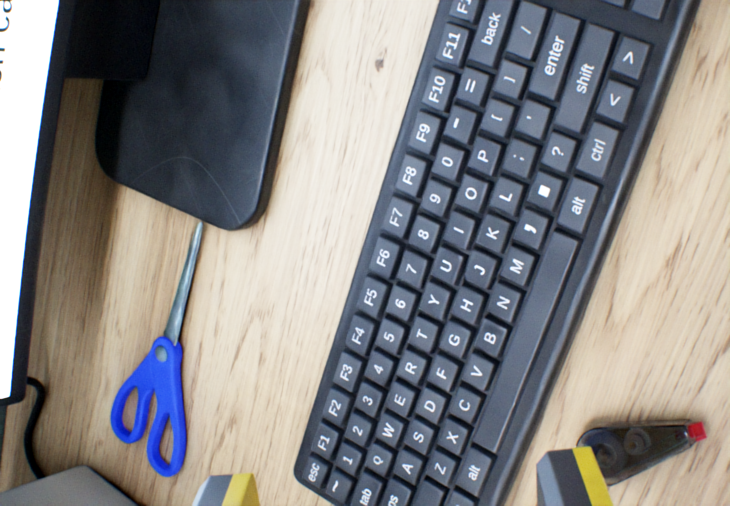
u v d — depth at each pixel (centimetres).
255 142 60.3
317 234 60.0
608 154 46.5
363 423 56.6
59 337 76.6
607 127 46.4
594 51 46.2
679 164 46.4
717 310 46.1
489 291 51.7
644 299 48.3
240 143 61.0
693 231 46.4
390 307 54.5
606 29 45.7
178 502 70.5
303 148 59.9
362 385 56.2
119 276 71.3
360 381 56.9
